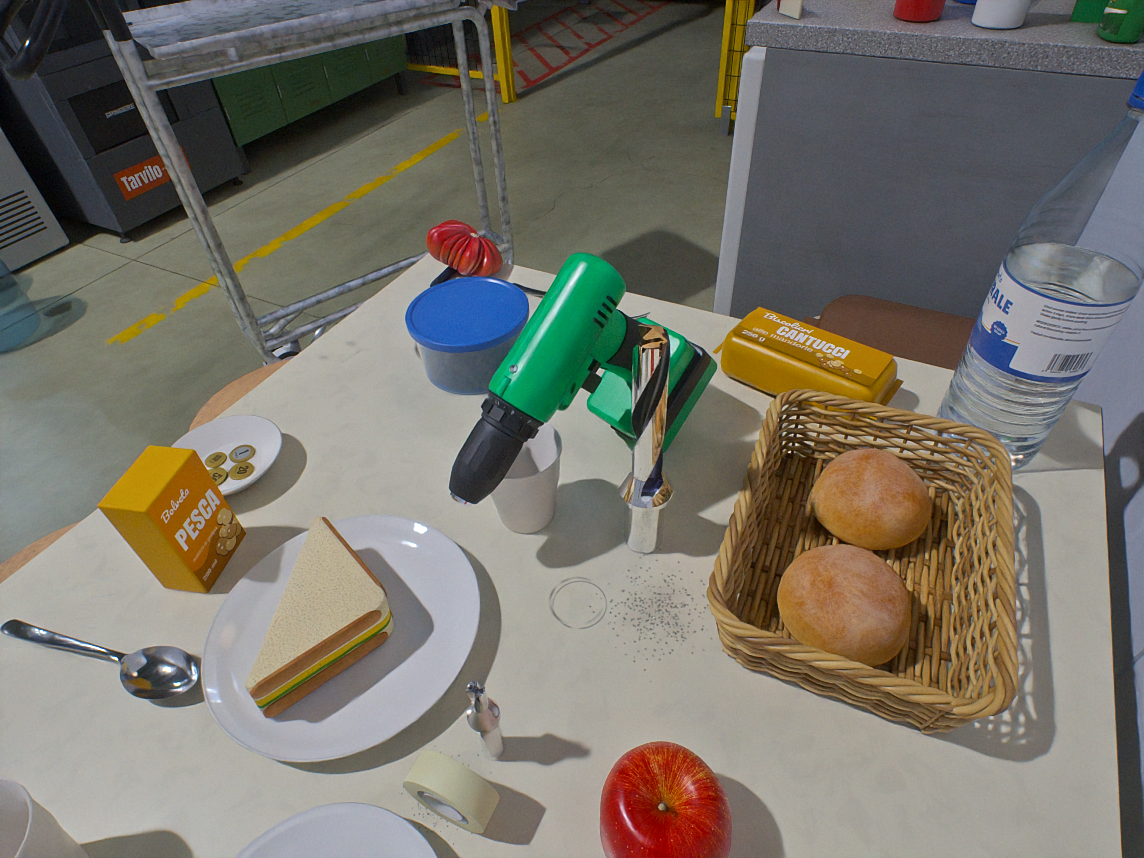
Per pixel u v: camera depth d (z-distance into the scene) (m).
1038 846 0.392
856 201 1.285
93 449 1.772
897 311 1.234
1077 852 0.389
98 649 0.493
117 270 2.463
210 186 2.822
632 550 0.556
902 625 0.450
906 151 1.192
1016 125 1.094
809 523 0.559
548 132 3.270
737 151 1.412
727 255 1.575
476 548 0.564
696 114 3.360
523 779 0.431
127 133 2.487
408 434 0.668
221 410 1.154
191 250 2.551
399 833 0.394
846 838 0.399
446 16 1.480
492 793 0.390
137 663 0.492
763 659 0.451
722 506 0.585
